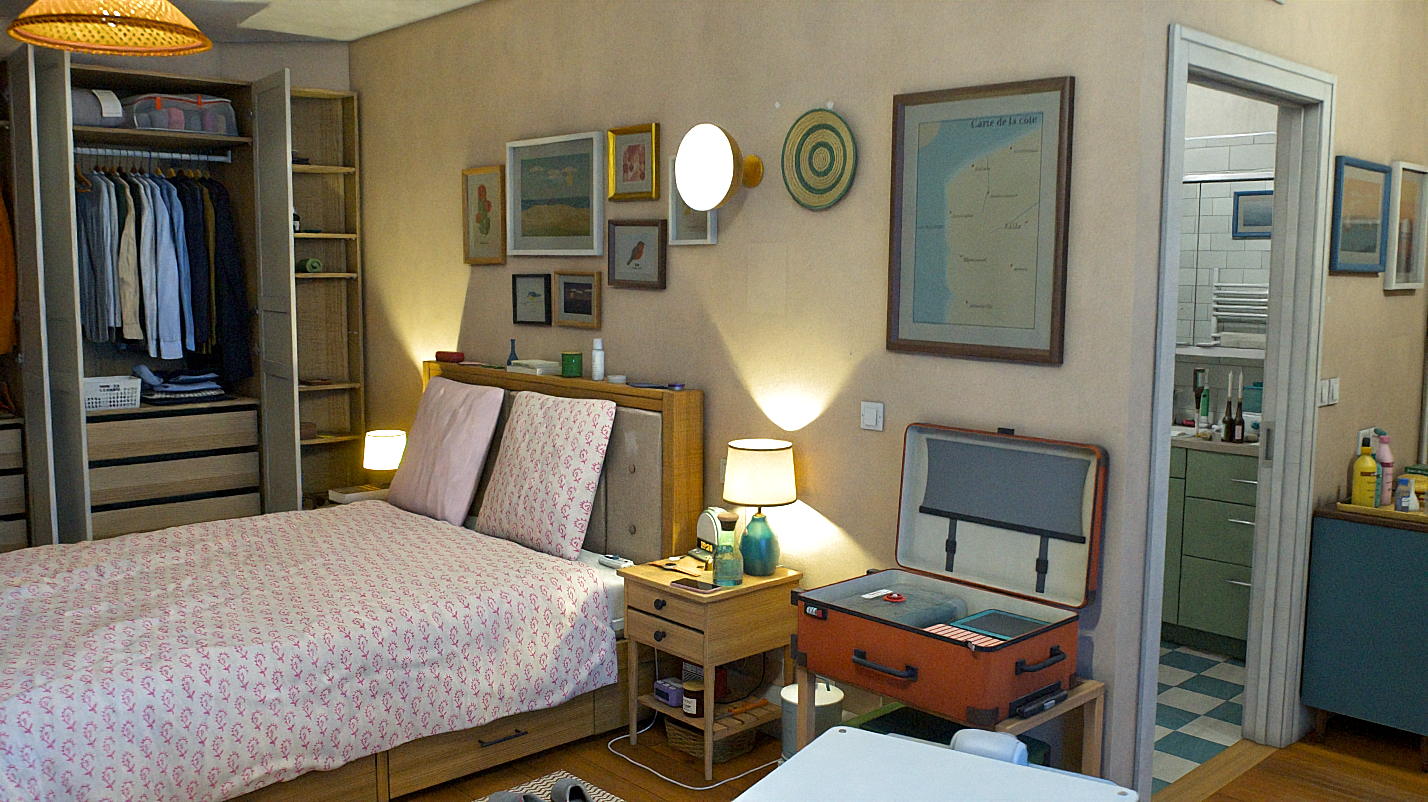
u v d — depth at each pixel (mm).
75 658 2949
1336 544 3735
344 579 3646
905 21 3332
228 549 3995
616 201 4338
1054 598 3036
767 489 3606
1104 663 3016
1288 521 3745
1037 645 2803
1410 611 3586
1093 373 2984
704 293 4025
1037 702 2772
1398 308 4230
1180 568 4785
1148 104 2865
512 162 4786
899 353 3433
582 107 4448
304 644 3146
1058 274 3004
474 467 4592
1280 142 3680
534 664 3585
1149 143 2884
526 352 4834
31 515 4869
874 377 3507
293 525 4387
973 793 1507
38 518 4774
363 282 5841
